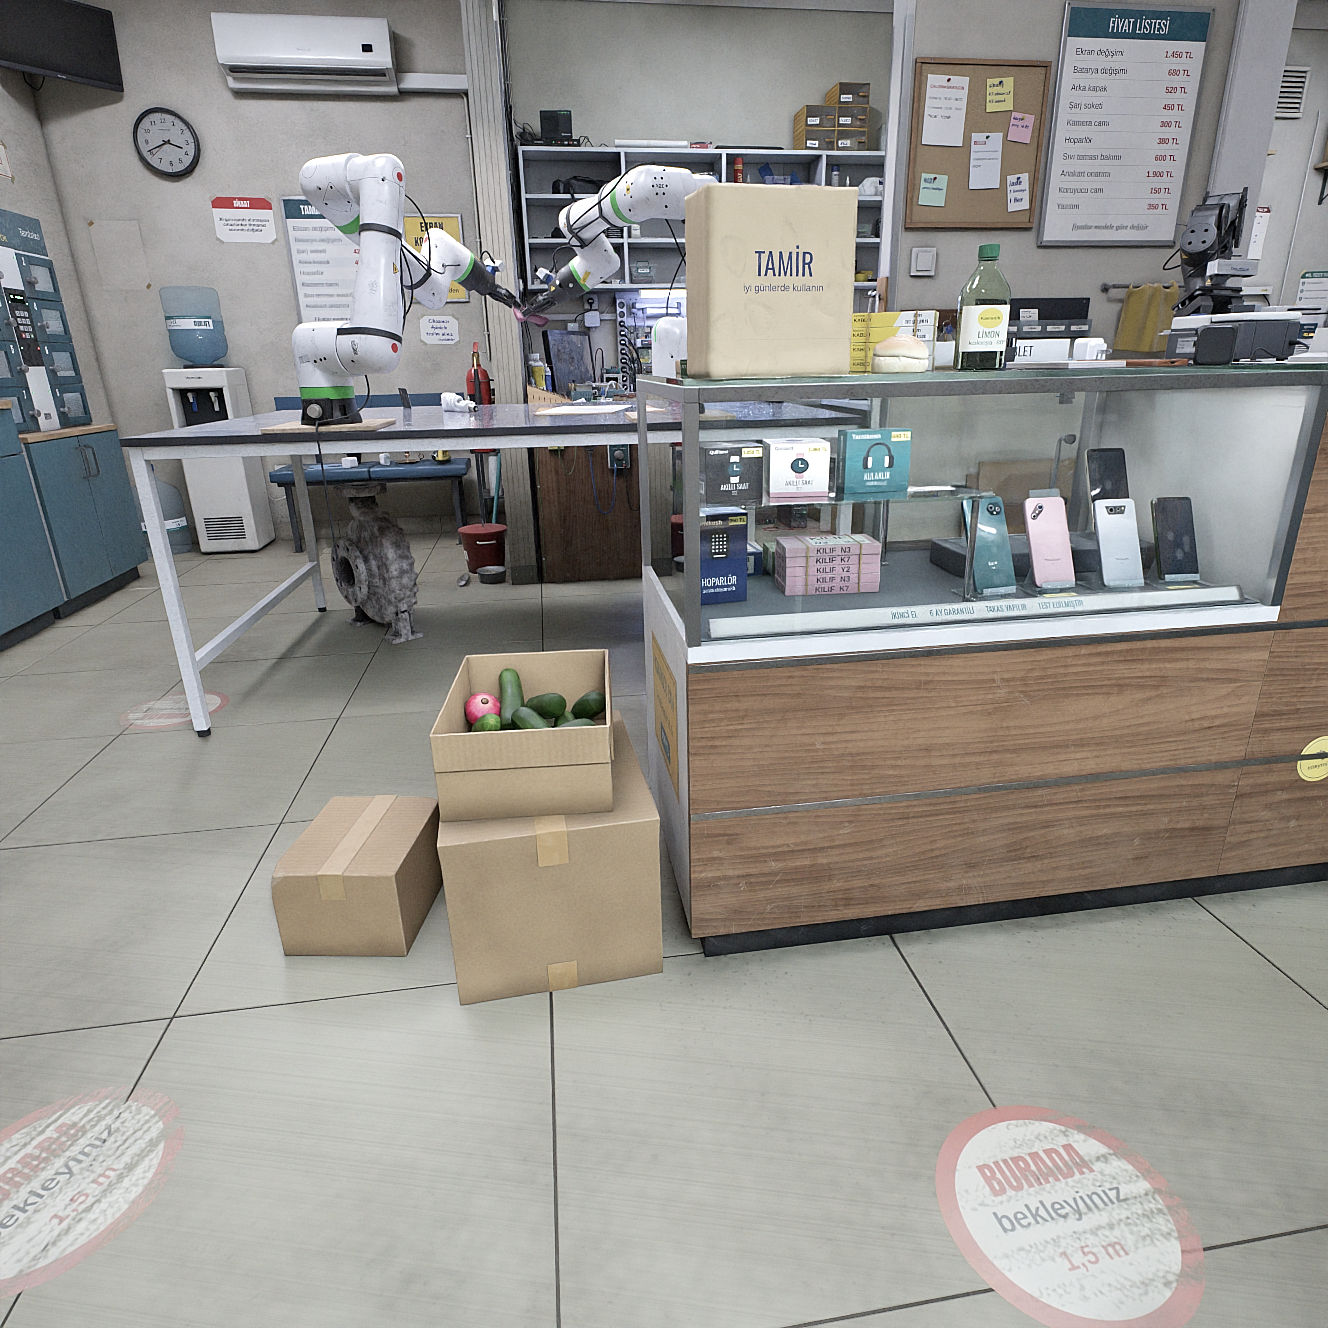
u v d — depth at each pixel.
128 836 1.841
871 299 2.713
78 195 4.262
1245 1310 0.889
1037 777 1.356
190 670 2.264
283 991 1.374
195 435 2.088
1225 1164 1.049
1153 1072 1.184
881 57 4.617
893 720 1.278
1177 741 1.376
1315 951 1.415
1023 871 1.418
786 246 1.081
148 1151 1.097
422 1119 1.135
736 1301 0.908
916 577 1.525
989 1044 1.238
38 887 1.665
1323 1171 1.037
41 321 3.541
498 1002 1.340
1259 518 1.346
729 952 1.434
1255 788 1.436
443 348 4.766
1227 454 1.400
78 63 3.925
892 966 1.400
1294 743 1.416
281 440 2.089
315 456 4.793
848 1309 0.898
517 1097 1.166
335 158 2.048
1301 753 1.425
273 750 2.241
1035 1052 1.222
